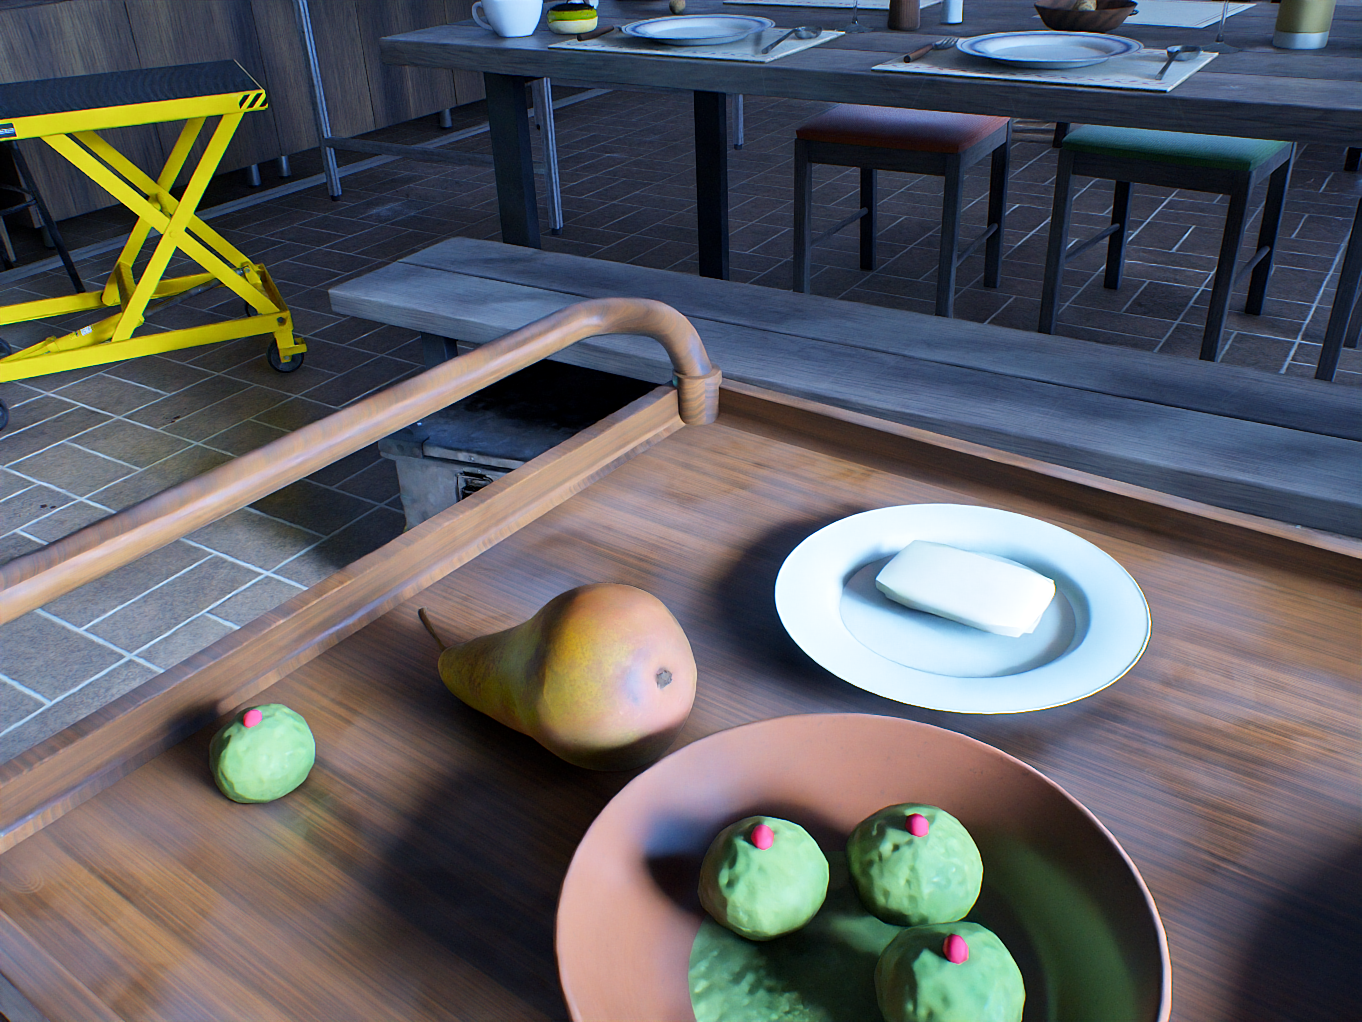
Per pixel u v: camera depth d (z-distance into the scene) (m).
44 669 1.808
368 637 0.534
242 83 2.533
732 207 3.840
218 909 0.401
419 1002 0.366
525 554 0.591
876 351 1.625
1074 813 0.365
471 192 4.115
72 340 2.710
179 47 3.808
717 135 2.800
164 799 0.448
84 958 0.385
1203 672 0.492
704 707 0.484
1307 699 0.475
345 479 2.308
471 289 1.896
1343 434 1.357
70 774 0.447
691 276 1.910
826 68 1.763
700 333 1.697
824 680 0.496
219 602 1.950
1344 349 2.678
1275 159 2.545
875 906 0.347
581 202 3.955
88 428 2.553
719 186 2.860
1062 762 0.448
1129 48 1.678
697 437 0.696
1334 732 0.457
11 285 3.413
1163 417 1.412
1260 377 1.499
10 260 3.524
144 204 2.504
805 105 5.165
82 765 0.450
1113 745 0.455
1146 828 0.418
